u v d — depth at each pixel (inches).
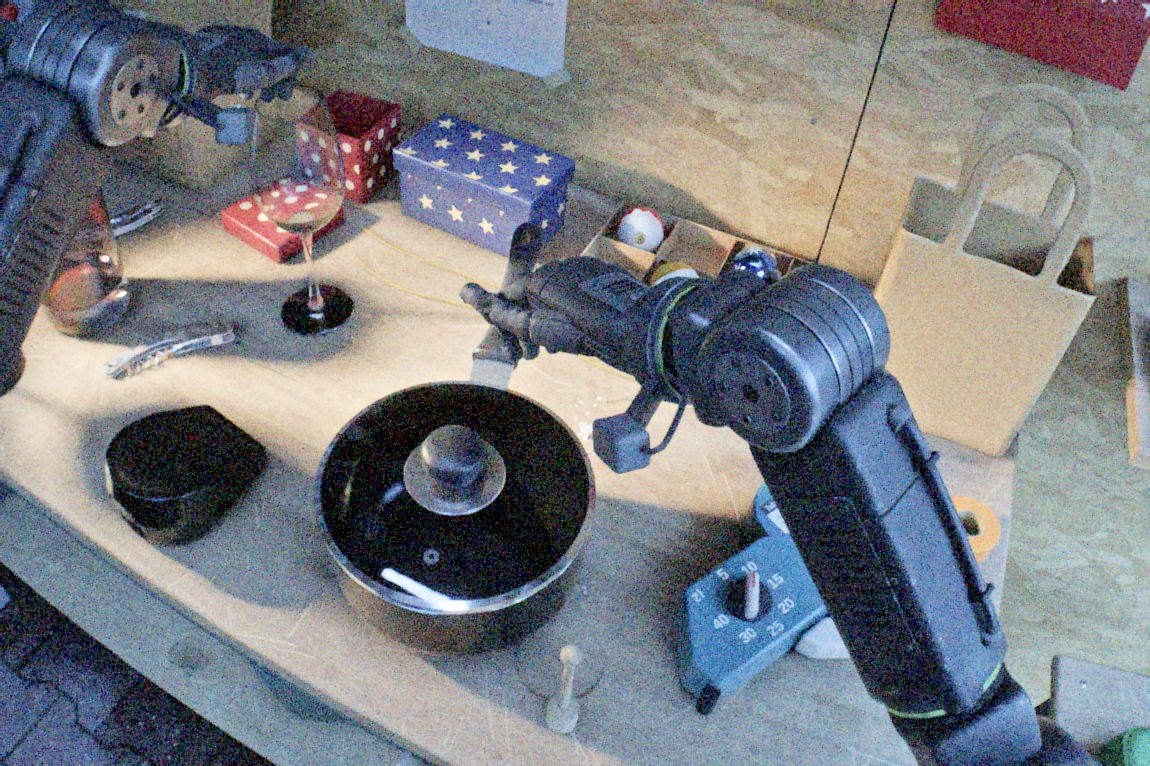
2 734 43.28
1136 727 27.57
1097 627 43.33
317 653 21.21
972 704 14.81
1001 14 27.79
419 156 34.55
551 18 36.16
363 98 37.81
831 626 22.75
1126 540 39.31
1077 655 45.16
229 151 36.93
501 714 20.78
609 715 21.19
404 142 35.21
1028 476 39.54
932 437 30.65
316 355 29.74
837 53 32.32
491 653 22.14
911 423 14.91
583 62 36.79
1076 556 41.11
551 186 34.38
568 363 31.29
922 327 28.46
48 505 22.91
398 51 40.27
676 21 34.15
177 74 18.34
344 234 35.19
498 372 25.57
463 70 39.42
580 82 37.39
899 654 15.29
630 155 38.46
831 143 34.44
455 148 35.34
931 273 27.24
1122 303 31.60
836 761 20.77
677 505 27.01
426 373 29.91
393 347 30.64
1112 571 40.73
